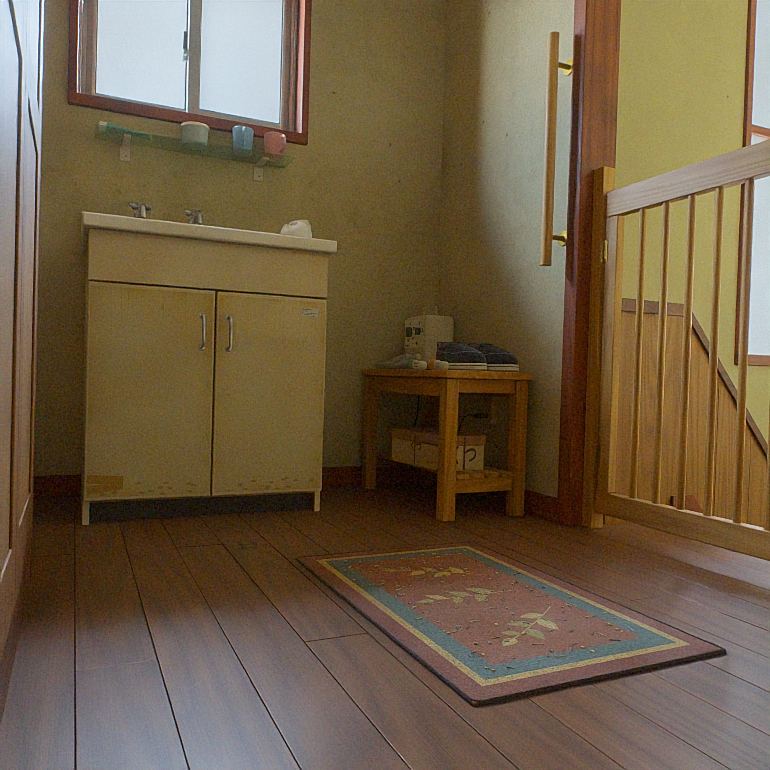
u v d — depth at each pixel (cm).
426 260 256.1
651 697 86.5
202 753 70.8
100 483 170.8
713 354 152.0
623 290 192.1
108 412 171.2
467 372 188.6
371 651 98.4
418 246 254.5
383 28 246.2
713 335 152.0
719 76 205.4
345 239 242.4
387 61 247.2
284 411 190.1
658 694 87.4
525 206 208.9
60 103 203.7
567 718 80.5
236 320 183.8
